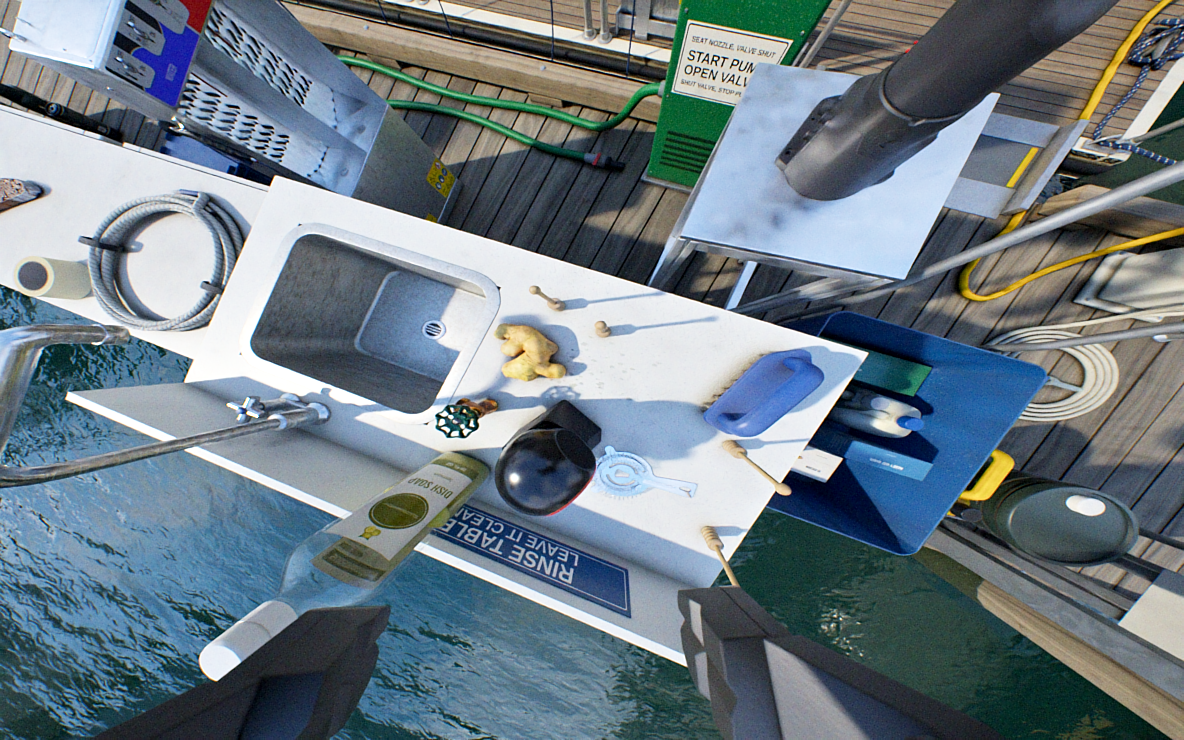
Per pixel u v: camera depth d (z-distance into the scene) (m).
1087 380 1.018
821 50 1.092
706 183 0.444
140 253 0.520
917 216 0.412
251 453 0.329
